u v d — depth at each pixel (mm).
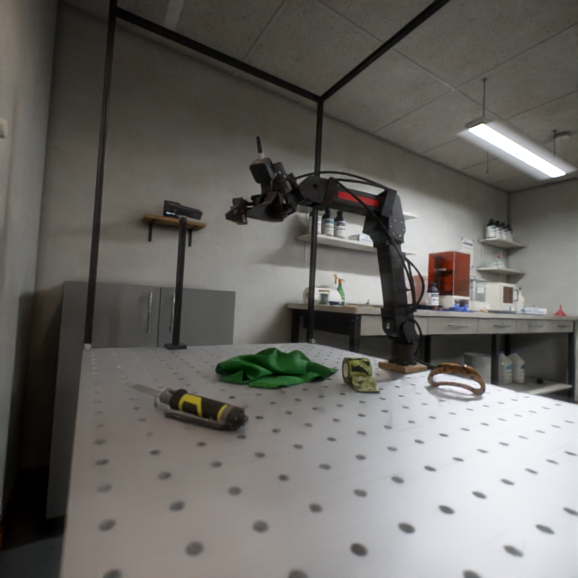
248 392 606
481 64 1842
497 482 333
